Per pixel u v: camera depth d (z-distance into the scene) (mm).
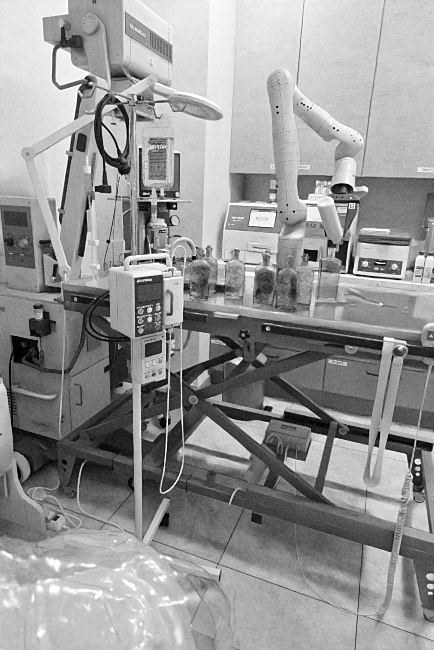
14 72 2046
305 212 1525
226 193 2807
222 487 1568
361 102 2408
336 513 1401
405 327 1243
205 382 2931
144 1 2301
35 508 1649
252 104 2624
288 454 1849
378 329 1204
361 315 1351
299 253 1554
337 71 2411
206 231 2583
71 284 1564
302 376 2725
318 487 1498
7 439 1535
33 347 1937
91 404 2076
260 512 1503
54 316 1832
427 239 2358
